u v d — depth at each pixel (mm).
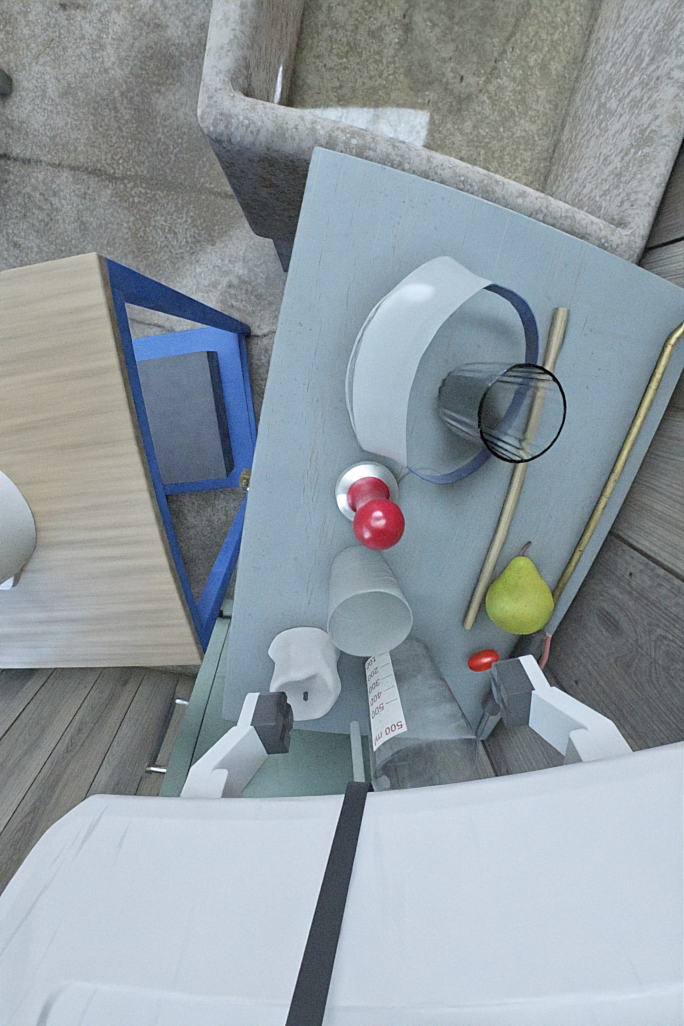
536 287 283
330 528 358
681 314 293
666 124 315
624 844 59
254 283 999
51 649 430
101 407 322
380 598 393
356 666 430
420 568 381
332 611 396
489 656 416
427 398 316
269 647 412
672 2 303
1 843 828
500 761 480
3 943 59
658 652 306
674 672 283
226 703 446
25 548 359
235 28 272
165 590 401
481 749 534
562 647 431
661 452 340
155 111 809
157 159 854
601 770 73
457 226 263
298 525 355
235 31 273
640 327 297
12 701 1196
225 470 951
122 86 780
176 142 841
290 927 60
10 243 900
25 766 1020
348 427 323
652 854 57
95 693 1339
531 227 264
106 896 68
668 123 313
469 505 357
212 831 79
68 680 1353
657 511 335
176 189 887
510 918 54
